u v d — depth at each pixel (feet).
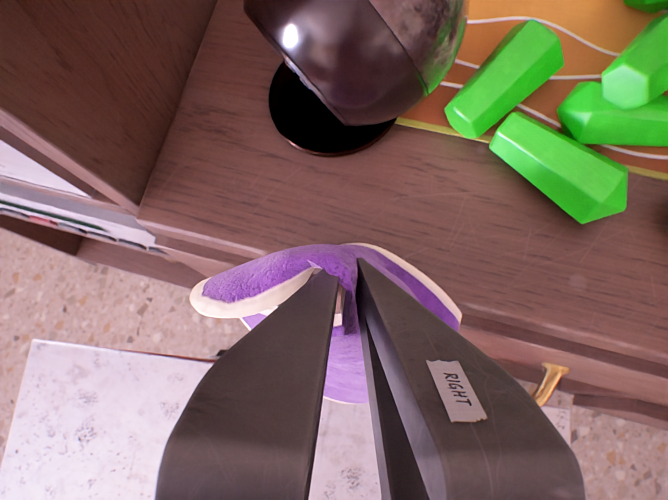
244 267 0.451
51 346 1.481
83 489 1.375
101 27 0.840
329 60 0.768
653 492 2.937
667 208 0.977
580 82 0.980
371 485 1.312
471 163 1.035
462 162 1.037
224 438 0.228
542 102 1.047
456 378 0.280
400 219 1.021
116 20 0.872
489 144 1.041
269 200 1.057
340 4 0.723
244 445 0.225
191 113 1.123
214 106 1.122
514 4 1.108
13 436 1.428
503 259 0.983
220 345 3.381
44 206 1.469
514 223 0.997
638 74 0.820
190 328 3.427
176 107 1.138
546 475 0.224
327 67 0.777
